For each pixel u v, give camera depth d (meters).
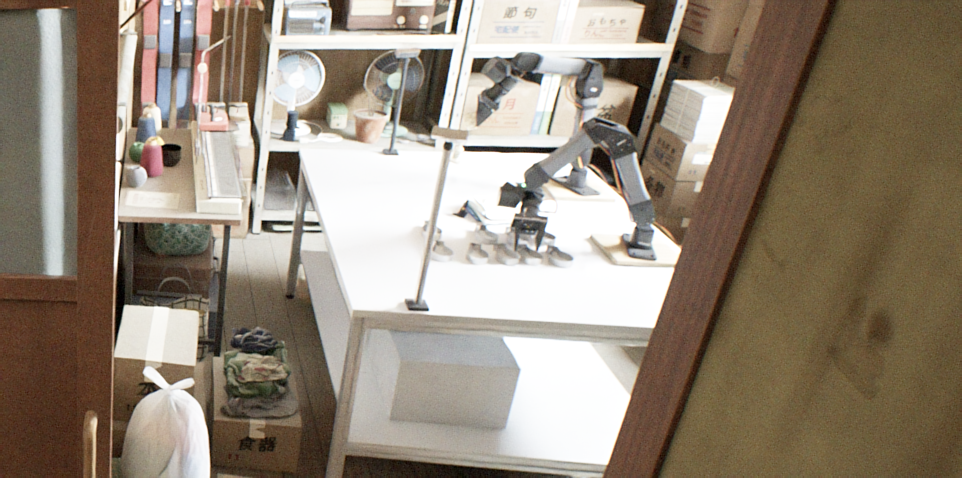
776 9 1.100
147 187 3.475
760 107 1.122
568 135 4.245
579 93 3.103
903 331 0.909
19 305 1.417
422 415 2.809
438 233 2.969
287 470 2.971
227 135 3.826
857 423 0.963
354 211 3.161
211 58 4.774
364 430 2.796
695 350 1.235
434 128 2.318
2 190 1.336
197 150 3.512
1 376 1.486
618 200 3.161
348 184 3.394
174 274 3.635
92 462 1.455
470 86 4.221
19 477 1.578
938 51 0.881
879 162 0.947
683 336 1.264
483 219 3.020
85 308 1.388
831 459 0.997
